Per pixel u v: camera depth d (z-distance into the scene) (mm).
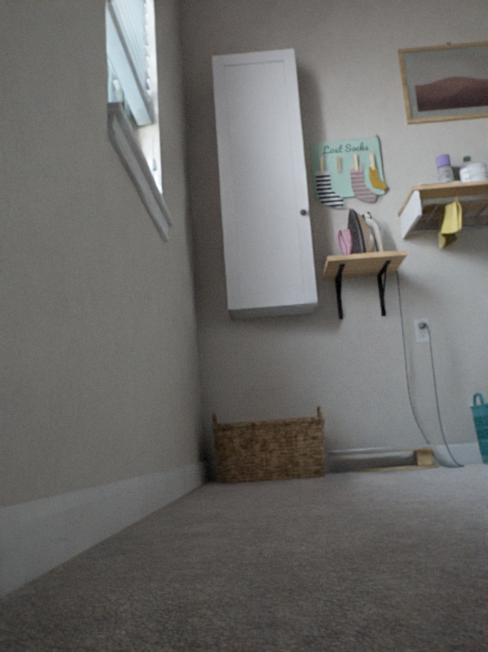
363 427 2819
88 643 478
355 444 2807
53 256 955
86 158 1188
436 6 3192
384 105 3105
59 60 1061
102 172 1306
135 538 1055
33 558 756
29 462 801
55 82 1030
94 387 1126
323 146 3064
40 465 838
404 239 2972
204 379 2896
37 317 868
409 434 2803
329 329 2910
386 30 3181
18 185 834
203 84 3177
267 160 2874
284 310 2827
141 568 775
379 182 3004
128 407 1384
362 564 708
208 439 2844
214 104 3153
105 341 1228
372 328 2901
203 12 3253
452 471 2299
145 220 1771
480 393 2608
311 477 2491
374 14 3201
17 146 841
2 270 762
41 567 779
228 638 466
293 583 635
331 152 3055
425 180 3021
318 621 495
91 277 1161
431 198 2786
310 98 3132
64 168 1044
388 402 2834
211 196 3062
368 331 2899
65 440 947
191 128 3135
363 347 2886
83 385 1060
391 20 3190
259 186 2852
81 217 1124
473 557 705
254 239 2806
